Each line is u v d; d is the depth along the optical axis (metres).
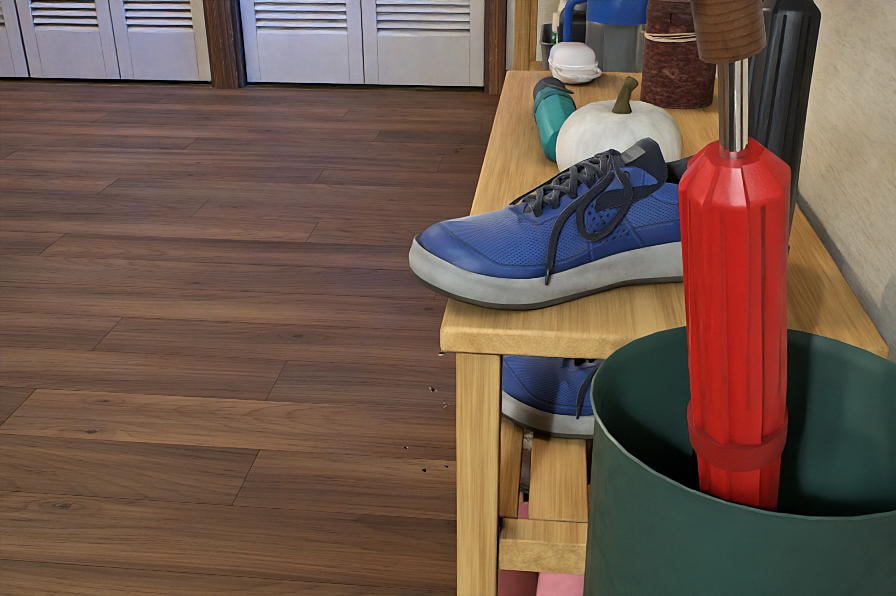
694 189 0.379
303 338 1.675
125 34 3.393
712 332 0.418
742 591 0.508
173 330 1.705
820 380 0.655
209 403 1.482
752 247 0.383
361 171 2.529
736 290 0.396
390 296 1.829
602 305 0.741
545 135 1.048
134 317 1.754
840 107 0.911
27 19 3.408
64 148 2.734
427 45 3.296
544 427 0.955
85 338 1.679
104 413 1.457
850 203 0.869
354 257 2.003
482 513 0.803
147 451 1.365
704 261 0.393
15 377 1.557
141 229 2.154
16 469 1.327
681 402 0.684
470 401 0.757
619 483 0.547
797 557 0.490
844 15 0.911
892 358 0.748
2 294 1.845
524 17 2.107
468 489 0.794
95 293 1.848
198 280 1.901
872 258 0.803
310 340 1.669
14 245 2.071
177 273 1.932
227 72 3.366
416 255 0.739
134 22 3.374
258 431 1.410
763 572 0.499
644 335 0.696
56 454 1.359
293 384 1.533
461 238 0.727
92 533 1.203
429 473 1.314
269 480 1.302
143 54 3.418
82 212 2.256
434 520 1.223
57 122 2.991
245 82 3.419
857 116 0.859
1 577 1.131
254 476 1.310
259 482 1.298
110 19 3.376
